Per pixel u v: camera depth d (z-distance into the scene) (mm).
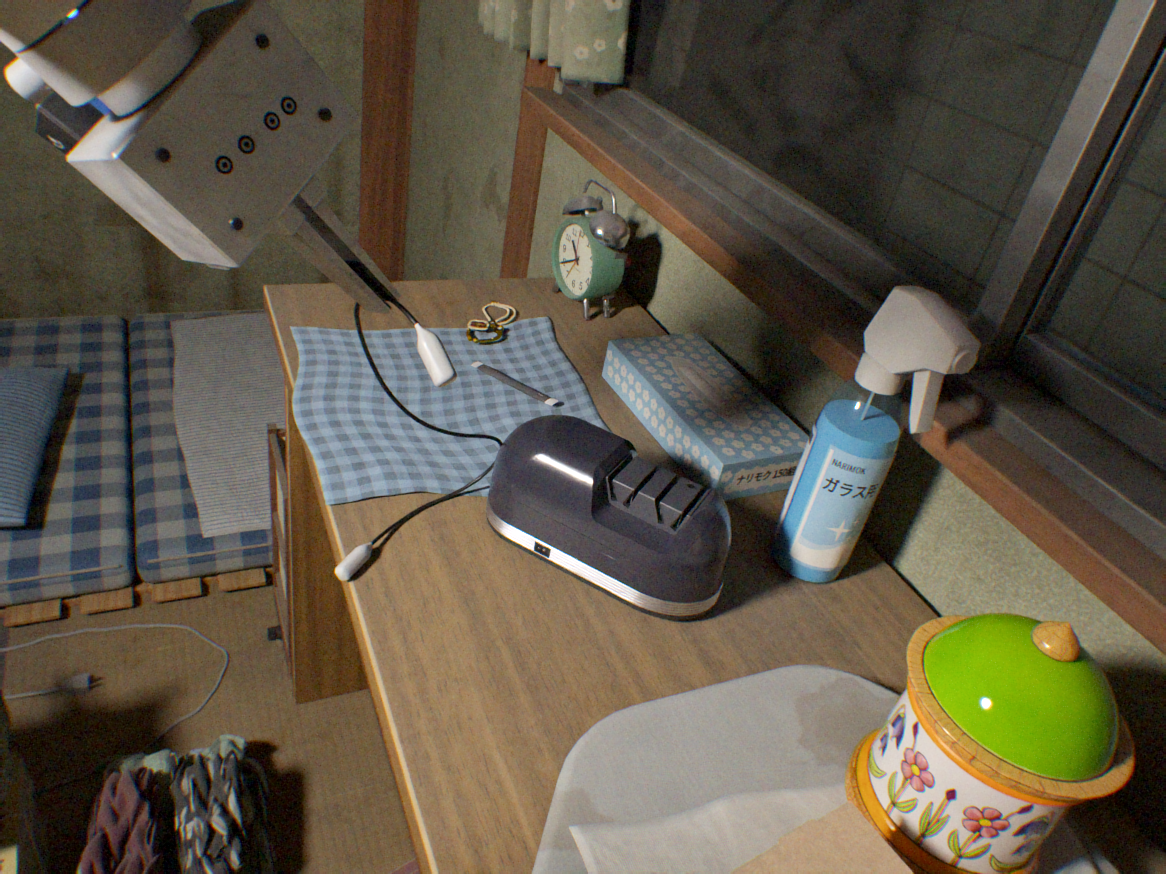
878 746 517
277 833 1244
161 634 1494
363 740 1389
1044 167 646
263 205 424
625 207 1188
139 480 1666
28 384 1698
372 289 502
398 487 752
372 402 857
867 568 770
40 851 1128
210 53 393
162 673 1430
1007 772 428
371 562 677
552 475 663
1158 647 533
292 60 420
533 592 679
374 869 1224
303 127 431
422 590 661
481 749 556
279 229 453
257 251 2244
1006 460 643
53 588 1458
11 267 2037
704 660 650
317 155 439
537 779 545
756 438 831
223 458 1744
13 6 346
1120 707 612
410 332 983
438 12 1843
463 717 574
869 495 690
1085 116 614
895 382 647
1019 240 671
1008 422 668
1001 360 722
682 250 1069
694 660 648
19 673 1387
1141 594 540
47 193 1979
